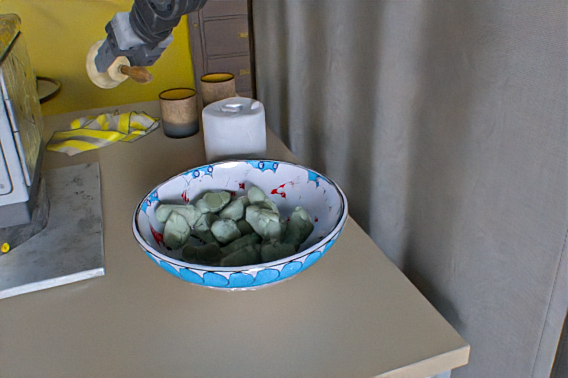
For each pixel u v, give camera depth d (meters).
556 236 0.413
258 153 0.806
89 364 0.488
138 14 0.786
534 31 0.395
